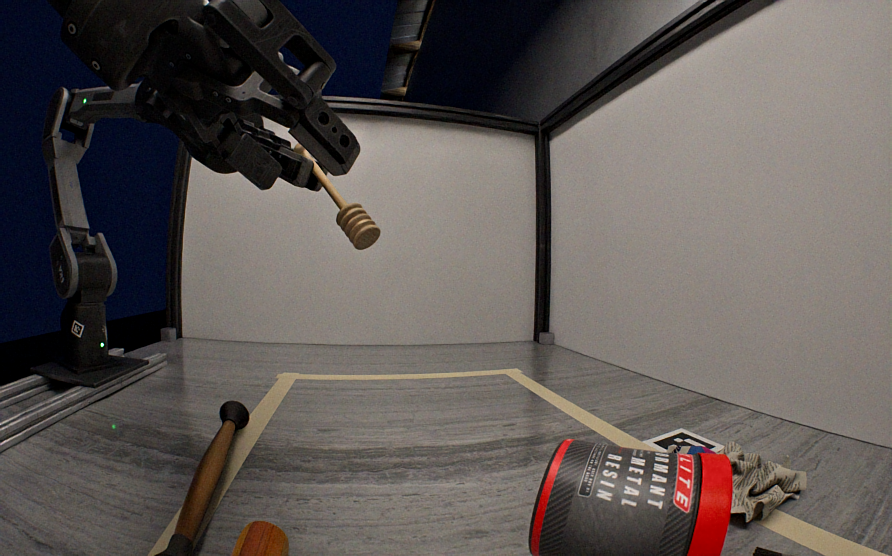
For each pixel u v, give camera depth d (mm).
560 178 843
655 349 526
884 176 178
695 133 444
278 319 743
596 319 692
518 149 901
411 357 695
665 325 509
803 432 244
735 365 373
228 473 223
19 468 104
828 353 245
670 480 132
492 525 200
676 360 479
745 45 328
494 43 1388
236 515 176
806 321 278
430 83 2869
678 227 489
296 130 149
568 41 841
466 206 861
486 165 877
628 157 600
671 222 503
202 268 697
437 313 838
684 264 476
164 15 93
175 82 121
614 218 645
